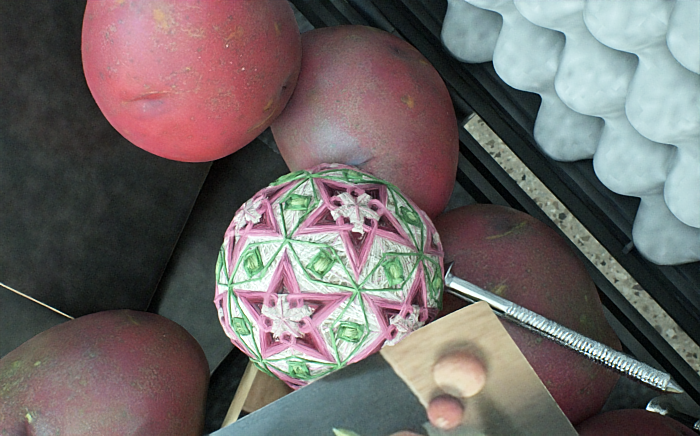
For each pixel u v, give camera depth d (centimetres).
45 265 44.2
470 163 50.6
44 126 43.9
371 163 43.9
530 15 41.0
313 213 39.0
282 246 38.7
